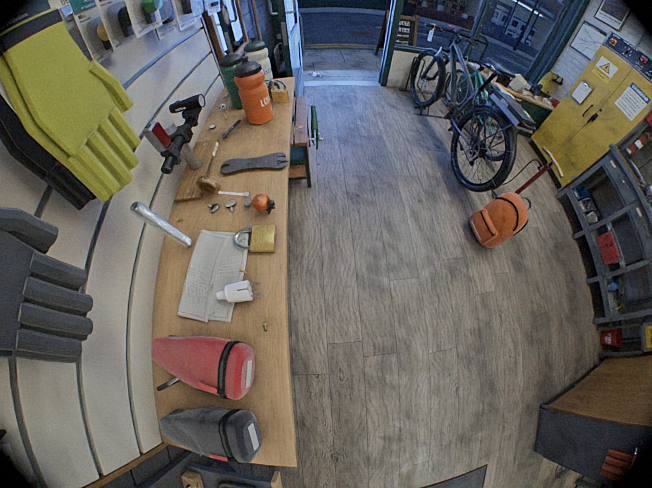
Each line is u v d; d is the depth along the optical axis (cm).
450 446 76.0
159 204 37.0
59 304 9.2
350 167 152.3
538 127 164.5
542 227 132.6
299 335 108.7
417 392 93.6
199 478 21.7
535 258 122.0
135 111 26.1
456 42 100.8
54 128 7.5
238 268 35.5
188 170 43.8
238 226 39.0
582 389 60.1
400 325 109.6
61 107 7.4
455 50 106.4
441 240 129.1
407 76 189.1
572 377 79.2
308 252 127.2
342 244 128.9
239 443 18.3
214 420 19.9
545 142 150.0
